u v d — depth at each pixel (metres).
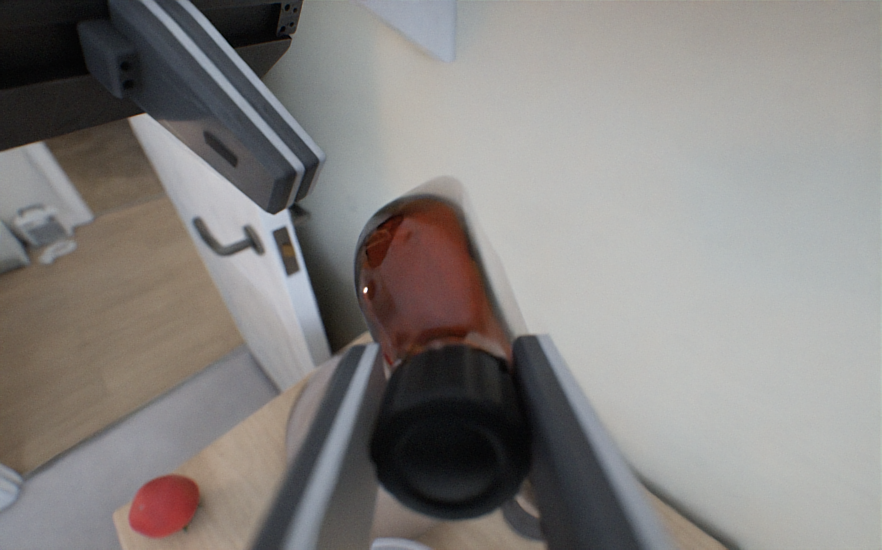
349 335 1.044
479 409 0.065
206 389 1.518
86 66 0.102
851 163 0.223
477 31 0.346
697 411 0.380
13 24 0.083
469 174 0.439
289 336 0.775
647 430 0.439
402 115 0.470
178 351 1.664
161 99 0.106
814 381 0.293
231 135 0.100
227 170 0.110
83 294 1.942
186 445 1.343
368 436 0.076
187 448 1.335
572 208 0.367
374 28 0.432
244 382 1.545
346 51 0.485
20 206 2.209
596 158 0.327
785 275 0.272
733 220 0.278
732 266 0.294
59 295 1.935
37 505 1.193
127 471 1.274
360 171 0.599
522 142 0.370
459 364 0.074
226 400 1.481
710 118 0.259
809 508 0.346
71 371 1.580
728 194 0.273
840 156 0.224
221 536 0.416
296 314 0.638
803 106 0.225
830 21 0.203
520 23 0.316
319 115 0.604
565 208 0.372
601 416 0.483
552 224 0.392
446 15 0.344
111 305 1.882
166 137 0.727
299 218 0.616
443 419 0.067
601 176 0.331
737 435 0.361
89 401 1.474
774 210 0.259
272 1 0.134
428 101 0.429
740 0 0.222
